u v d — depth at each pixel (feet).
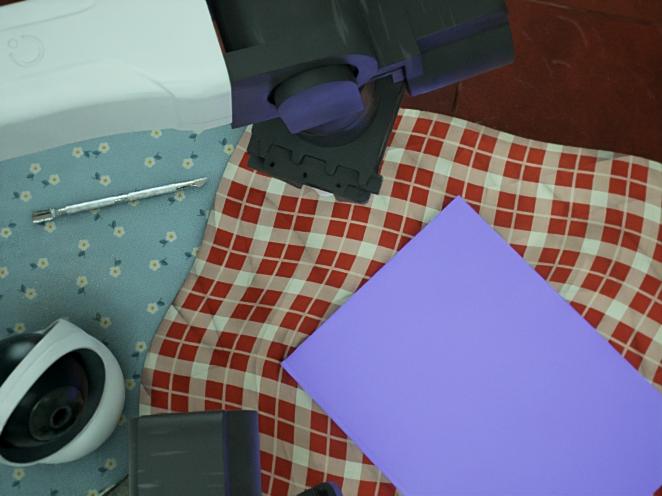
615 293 2.416
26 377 1.990
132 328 2.413
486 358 2.354
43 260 2.443
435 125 2.489
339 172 1.994
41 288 2.432
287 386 2.384
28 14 1.357
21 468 2.360
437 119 2.492
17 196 2.471
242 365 2.392
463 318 2.370
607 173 2.464
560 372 2.348
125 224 2.457
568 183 2.461
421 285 2.383
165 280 2.433
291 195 2.460
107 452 2.364
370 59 1.431
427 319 2.370
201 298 2.417
